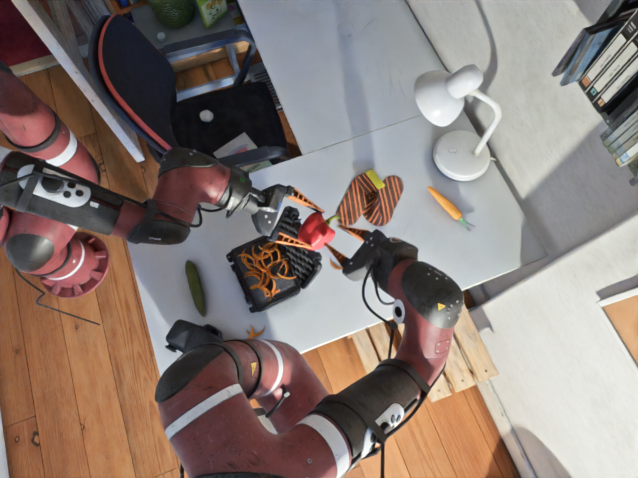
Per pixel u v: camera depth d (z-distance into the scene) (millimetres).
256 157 1491
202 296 1319
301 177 1474
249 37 1696
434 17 1580
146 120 1352
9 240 1031
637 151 812
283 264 1282
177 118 1813
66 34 1748
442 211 1428
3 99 815
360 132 1530
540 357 1367
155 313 1327
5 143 2382
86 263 1315
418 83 1198
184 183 853
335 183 1465
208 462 505
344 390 680
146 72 1525
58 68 2546
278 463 527
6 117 853
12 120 861
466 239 1395
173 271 1370
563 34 1060
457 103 1184
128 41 1438
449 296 725
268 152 1496
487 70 1392
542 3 1088
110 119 1981
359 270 897
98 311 2072
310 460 552
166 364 1277
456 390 1467
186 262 1343
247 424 536
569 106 1120
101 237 2196
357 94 1583
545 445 1545
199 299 1310
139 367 1986
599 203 1137
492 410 1868
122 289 2106
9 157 724
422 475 1830
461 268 1364
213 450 508
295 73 1616
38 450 1876
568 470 1447
